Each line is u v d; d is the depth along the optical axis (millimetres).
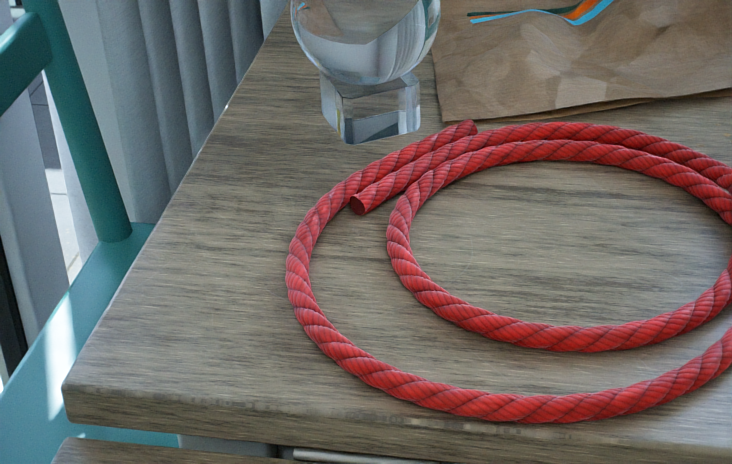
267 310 541
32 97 2360
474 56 723
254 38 1108
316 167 643
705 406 480
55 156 2165
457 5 805
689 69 715
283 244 584
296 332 527
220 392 497
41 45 1007
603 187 617
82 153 1076
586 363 504
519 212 600
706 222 587
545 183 622
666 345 512
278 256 576
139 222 1179
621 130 642
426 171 624
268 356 515
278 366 509
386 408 485
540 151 633
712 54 733
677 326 509
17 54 970
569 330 505
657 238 577
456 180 627
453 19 786
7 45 957
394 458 490
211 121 1150
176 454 502
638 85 696
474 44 736
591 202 605
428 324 529
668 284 547
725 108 681
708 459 462
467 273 559
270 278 561
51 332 1016
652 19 730
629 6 741
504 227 590
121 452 504
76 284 1072
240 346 521
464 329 525
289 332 528
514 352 511
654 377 495
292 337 525
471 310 518
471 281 554
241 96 713
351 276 560
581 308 535
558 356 508
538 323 510
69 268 1875
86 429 916
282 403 490
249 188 628
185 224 602
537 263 564
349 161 647
